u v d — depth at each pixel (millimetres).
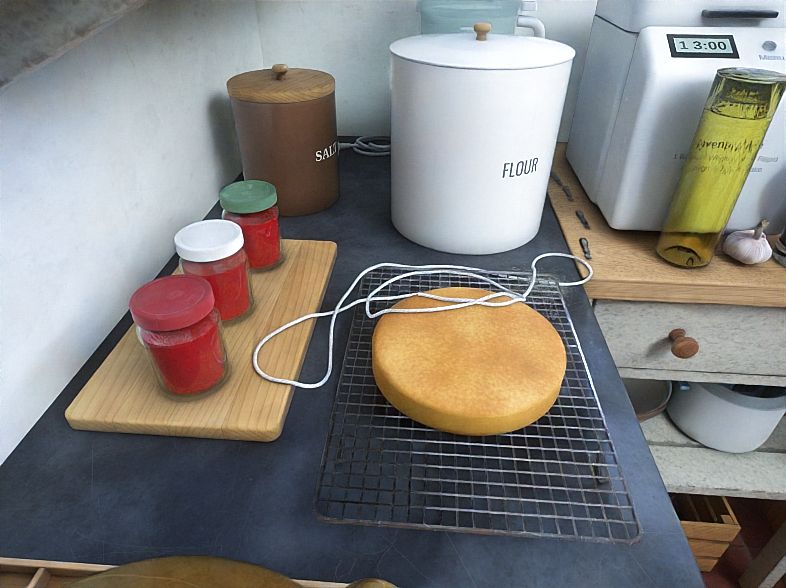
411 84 636
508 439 468
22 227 457
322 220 818
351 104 1118
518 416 439
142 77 635
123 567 197
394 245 755
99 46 551
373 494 421
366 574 369
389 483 430
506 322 524
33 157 466
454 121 625
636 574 370
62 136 501
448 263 714
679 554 383
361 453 454
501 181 666
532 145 653
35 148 468
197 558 199
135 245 636
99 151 558
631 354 790
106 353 559
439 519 404
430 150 660
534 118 631
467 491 424
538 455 454
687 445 1058
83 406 474
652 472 440
